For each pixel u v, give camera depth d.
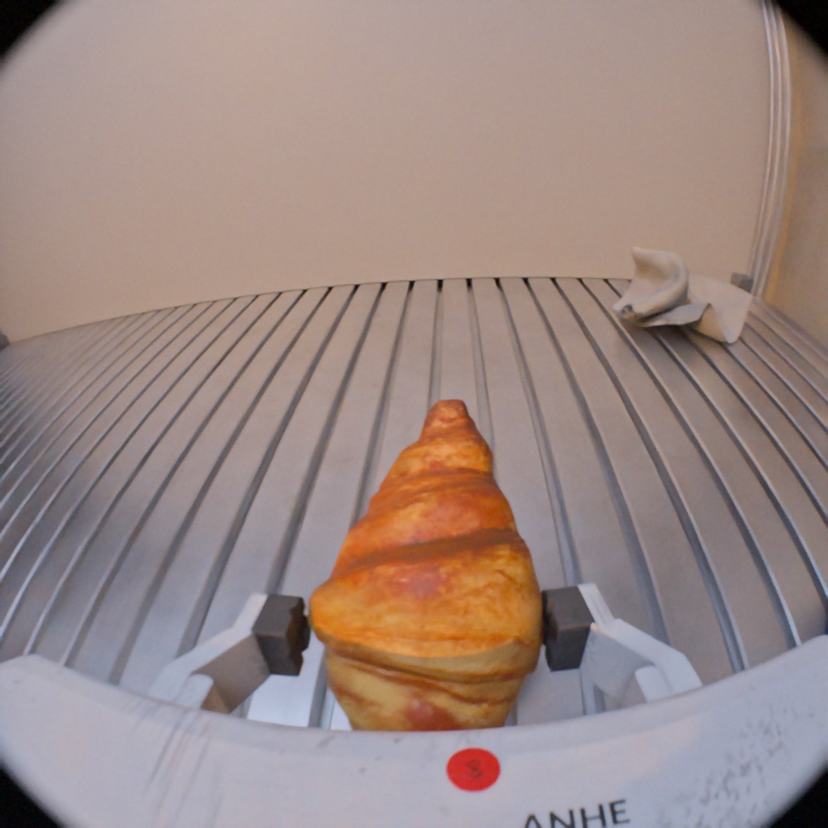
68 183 0.466
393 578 0.087
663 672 0.064
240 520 0.254
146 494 0.266
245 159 0.466
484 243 0.527
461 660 0.079
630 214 0.476
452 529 0.098
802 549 0.177
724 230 0.462
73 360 0.504
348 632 0.087
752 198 0.422
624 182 0.450
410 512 0.102
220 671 0.077
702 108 0.363
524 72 0.380
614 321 0.432
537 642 0.089
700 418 0.282
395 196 0.495
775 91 0.302
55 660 0.154
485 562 0.089
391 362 0.400
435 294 0.518
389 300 0.513
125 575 0.208
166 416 0.348
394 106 0.421
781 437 0.252
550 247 0.521
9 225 0.498
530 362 0.366
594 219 0.488
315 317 0.492
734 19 0.257
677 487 0.233
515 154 0.448
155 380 0.409
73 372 0.470
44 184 0.460
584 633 0.085
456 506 0.101
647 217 0.474
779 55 0.252
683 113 0.374
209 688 0.067
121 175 0.469
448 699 0.082
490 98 0.406
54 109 0.377
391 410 0.325
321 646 0.176
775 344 0.368
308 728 0.055
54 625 0.173
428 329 0.435
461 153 0.454
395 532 0.100
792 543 0.179
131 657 0.165
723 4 0.247
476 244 0.529
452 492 0.104
